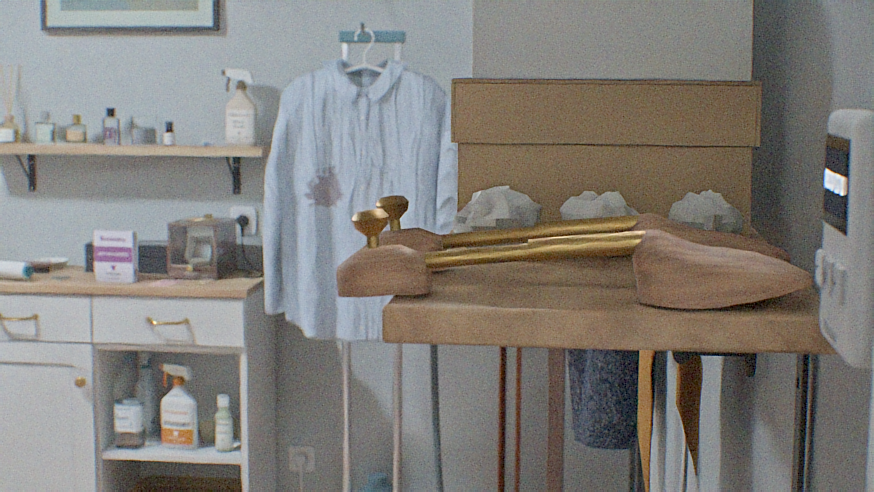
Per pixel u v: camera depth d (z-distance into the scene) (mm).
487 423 4470
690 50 1001
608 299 773
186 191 4481
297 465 4540
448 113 3955
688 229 849
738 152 998
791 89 961
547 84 1003
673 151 1003
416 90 3951
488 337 743
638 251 763
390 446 4512
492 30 1011
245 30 4399
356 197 3993
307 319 4032
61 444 4199
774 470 1009
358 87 3960
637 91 996
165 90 4449
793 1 958
